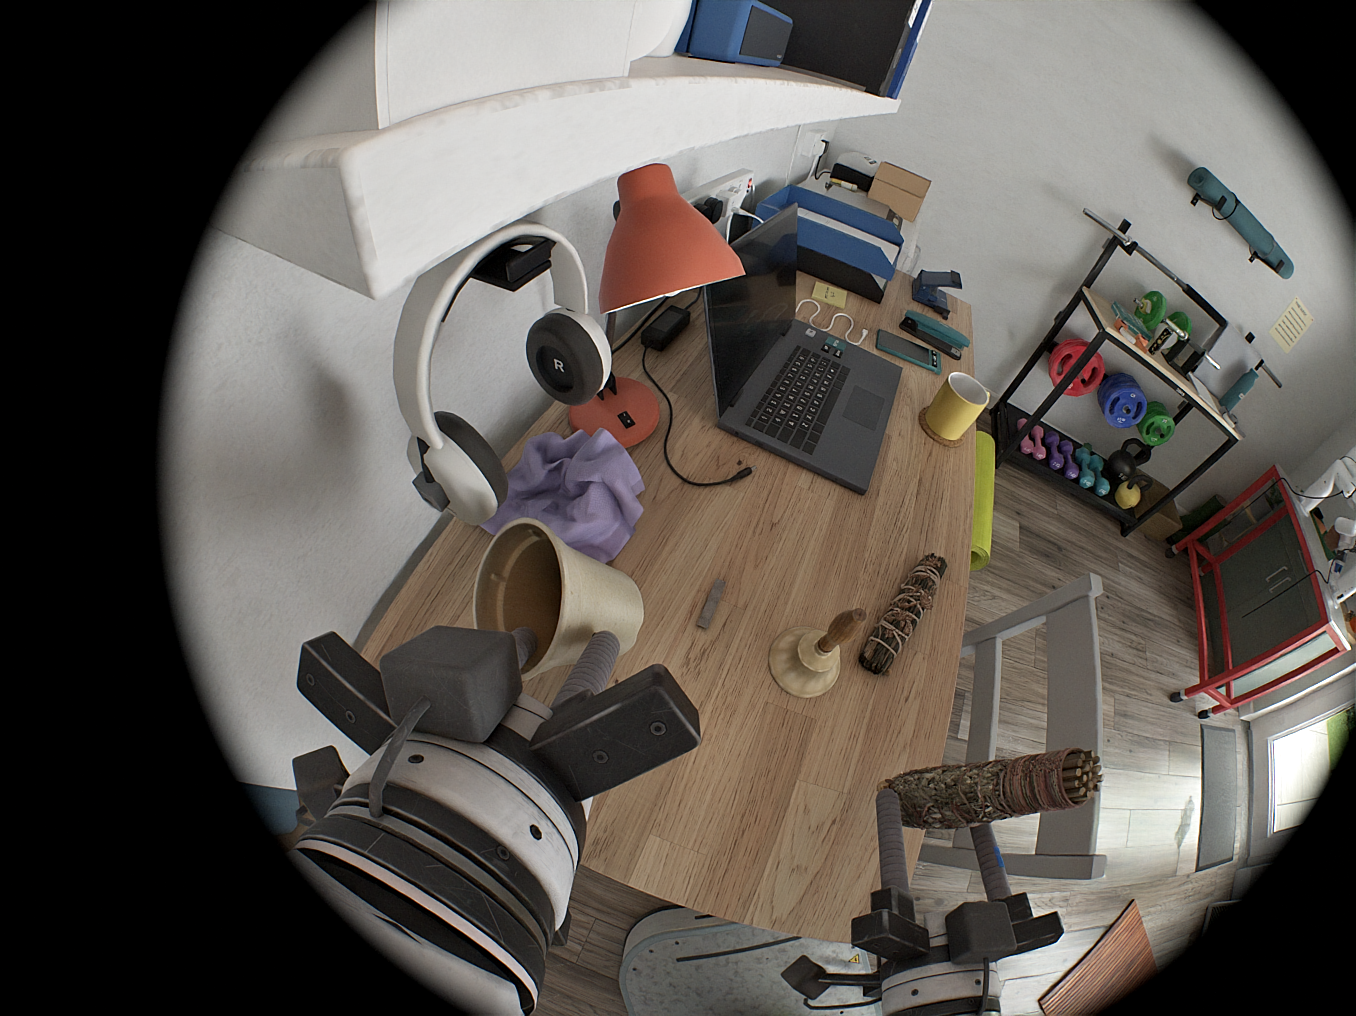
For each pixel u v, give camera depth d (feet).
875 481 2.141
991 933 0.427
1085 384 5.795
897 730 1.436
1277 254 2.849
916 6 1.084
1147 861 2.847
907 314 3.042
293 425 0.681
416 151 0.194
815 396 2.317
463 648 0.316
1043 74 3.327
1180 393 4.209
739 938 1.749
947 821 0.762
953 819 0.748
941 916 0.523
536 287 1.529
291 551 0.745
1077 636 1.534
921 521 2.062
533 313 1.591
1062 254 4.948
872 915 0.493
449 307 0.563
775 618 1.607
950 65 3.699
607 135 0.389
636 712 0.337
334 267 0.219
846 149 4.990
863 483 2.043
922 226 5.465
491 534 1.490
